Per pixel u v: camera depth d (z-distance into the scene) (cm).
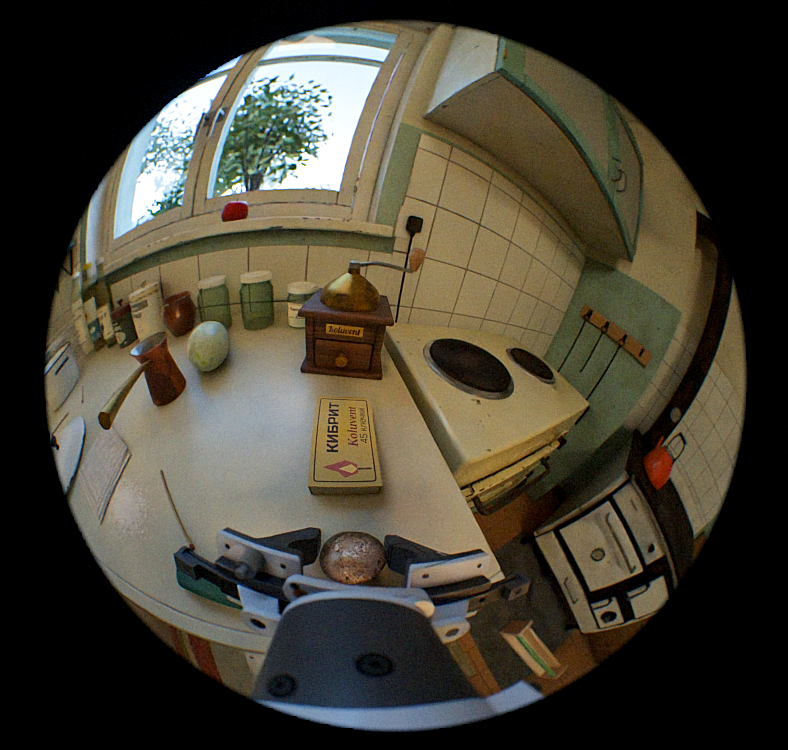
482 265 54.4
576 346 79.4
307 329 25.1
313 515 13.8
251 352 29.2
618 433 67.7
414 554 9.4
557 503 97.6
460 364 36.3
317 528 11.7
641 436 46.2
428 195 37.4
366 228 37.3
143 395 14.1
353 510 15.1
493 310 67.1
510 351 51.6
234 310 39.6
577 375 79.7
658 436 33.9
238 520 10.8
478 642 29.1
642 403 53.0
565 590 34.5
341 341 27.2
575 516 50.3
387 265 26.1
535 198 41.6
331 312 23.7
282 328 37.7
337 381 28.5
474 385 31.9
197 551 6.5
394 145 27.1
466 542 13.9
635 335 45.6
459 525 15.3
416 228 40.6
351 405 22.6
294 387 25.5
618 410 55.7
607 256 50.6
